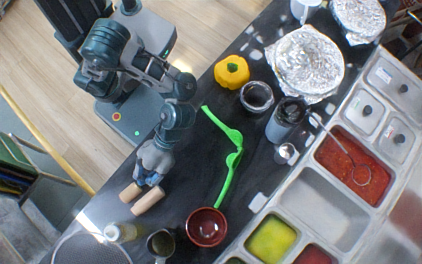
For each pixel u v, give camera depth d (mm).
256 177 1053
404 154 1008
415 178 904
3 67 2216
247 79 1098
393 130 1034
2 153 1249
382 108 1058
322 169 1012
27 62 2211
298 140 1081
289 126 872
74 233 1018
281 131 929
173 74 806
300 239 958
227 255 952
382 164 1024
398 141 1001
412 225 735
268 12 1224
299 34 1083
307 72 1035
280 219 1015
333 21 1206
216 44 2167
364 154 1062
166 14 2253
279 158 1001
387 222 891
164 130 849
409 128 1036
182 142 1096
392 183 992
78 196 1922
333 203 1112
